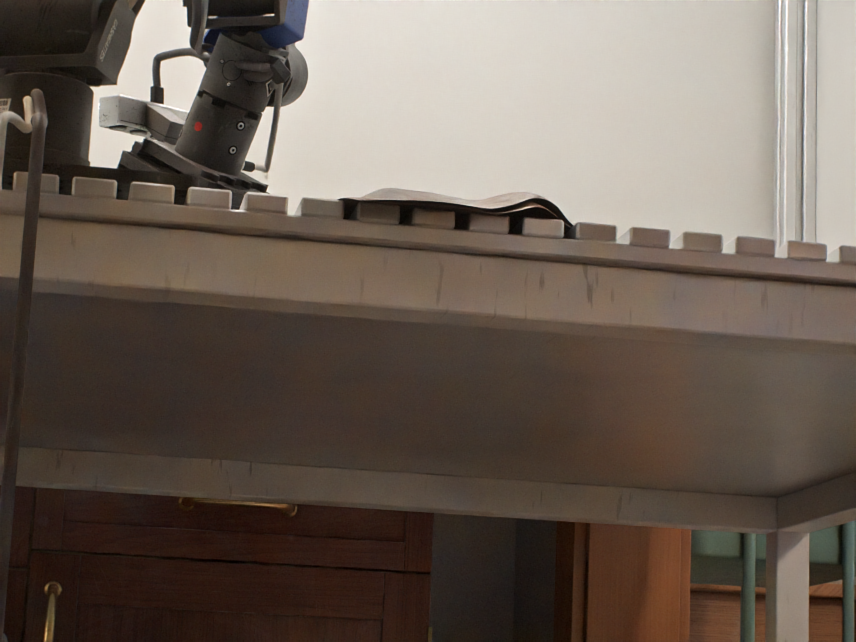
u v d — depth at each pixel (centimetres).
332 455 223.2
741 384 171.9
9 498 111.5
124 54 134.5
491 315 130.9
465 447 213.3
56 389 189.1
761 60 256.9
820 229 248.0
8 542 111.2
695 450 208.5
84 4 131.6
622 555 266.7
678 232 250.5
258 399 189.7
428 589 262.1
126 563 256.2
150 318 155.8
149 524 258.4
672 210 250.9
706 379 170.4
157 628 256.1
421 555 262.8
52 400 195.3
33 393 191.9
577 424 195.8
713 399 179.4
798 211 250.5
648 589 266.4
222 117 168.5
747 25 257.5
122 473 228.0
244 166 175.0
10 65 131.0
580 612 265.5
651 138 252.2
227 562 260.4
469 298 130.7
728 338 134.5
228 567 258.3
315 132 244.7
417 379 176.1
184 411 198.3
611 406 185.1
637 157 251.4
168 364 174.3
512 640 307.4
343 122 245.6
